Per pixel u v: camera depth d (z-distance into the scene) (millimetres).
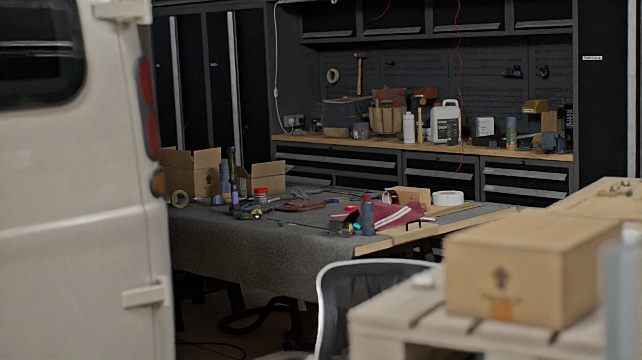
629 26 5149
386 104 6842
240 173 5509
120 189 2790
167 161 5622
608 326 1150
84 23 2690
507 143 5910
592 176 5465
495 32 6223
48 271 2632
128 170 2810
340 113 6996
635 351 1131
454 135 6265
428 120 6846
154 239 2892
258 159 7668
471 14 6347
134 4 2750
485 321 1952
